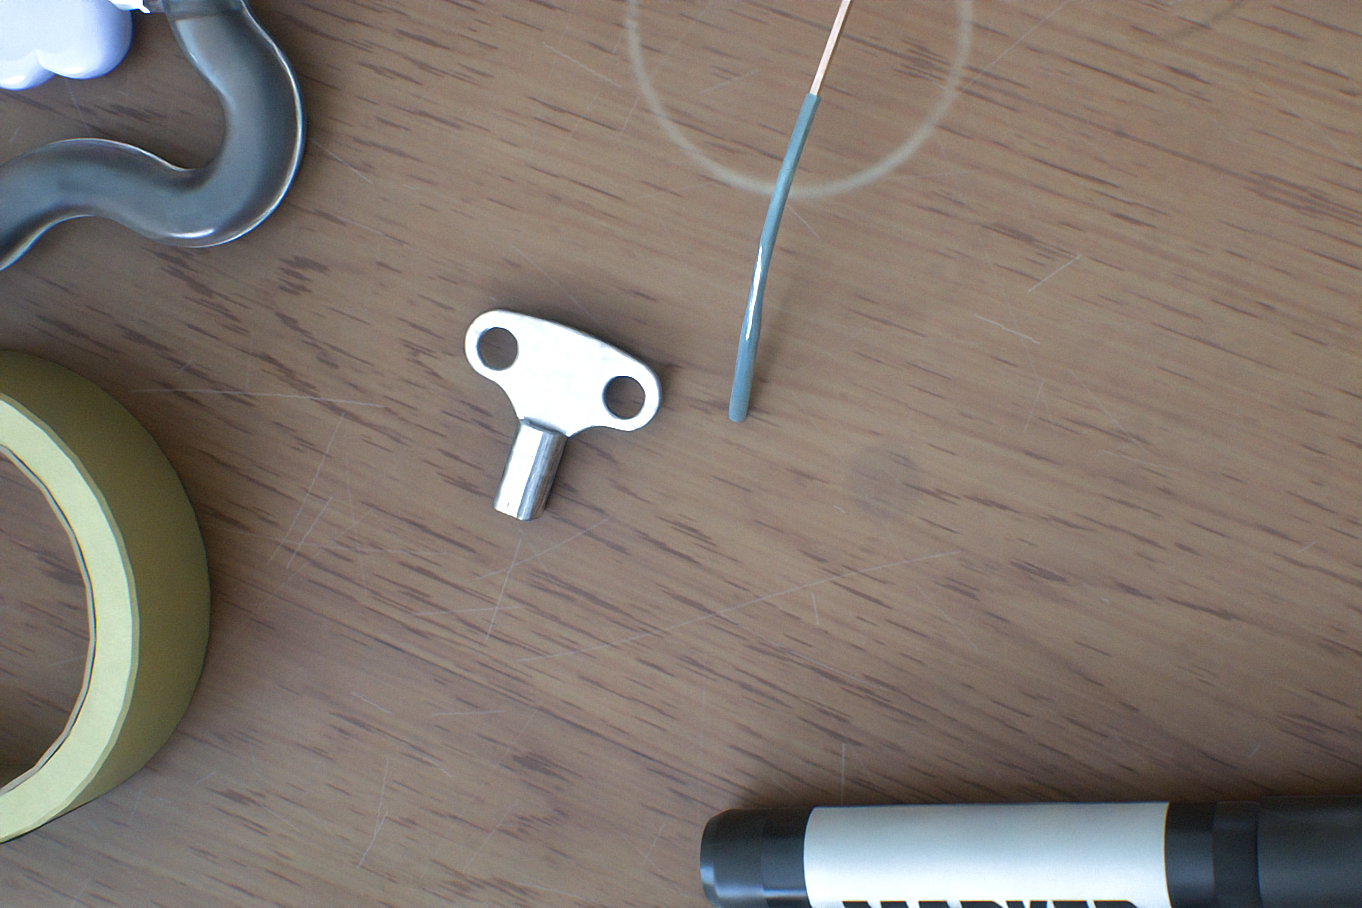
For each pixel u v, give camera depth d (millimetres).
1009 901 490
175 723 556
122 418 547
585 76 513
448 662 538
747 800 522
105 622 526
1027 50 487
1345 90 471
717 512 516
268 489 545
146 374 550
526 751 535
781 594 514
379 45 525
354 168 530
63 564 561
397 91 525
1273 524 484
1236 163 478
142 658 527
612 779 530
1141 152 483
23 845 574
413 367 531
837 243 502
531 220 520
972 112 491
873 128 497
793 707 517
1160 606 493
